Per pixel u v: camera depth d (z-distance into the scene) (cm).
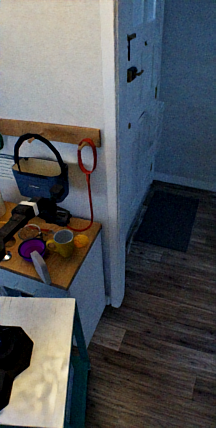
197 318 190.1
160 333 183.4
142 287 211.3
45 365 92.3
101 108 108.2
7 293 155.6
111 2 80.6
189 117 255.9
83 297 147.4
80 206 147.5
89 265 145.6
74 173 134.5
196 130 261.6
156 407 148.7
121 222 148.2
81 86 104.9
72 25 90.7
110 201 135.9
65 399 83.9
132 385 158.8
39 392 85.4
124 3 86.8
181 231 252.4
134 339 181.0
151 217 266.9
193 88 237.4
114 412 147.5
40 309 108.9
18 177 127.5
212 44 208.7
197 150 274.4
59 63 101.5
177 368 165.2
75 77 103.3
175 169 297.1
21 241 139.2
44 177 121.5
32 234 142.7
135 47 160.1
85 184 136.6
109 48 90.6
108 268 174.1
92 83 102.7
